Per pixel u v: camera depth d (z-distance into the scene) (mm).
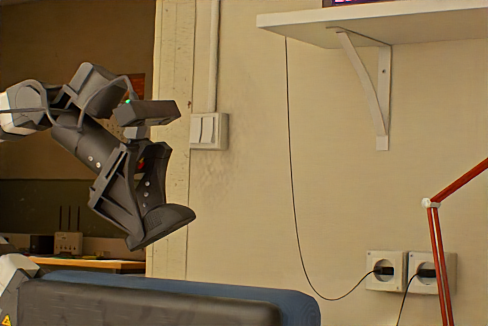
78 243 6064
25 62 6634
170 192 2144
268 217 2015
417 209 1846
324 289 1938
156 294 1093
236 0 2087
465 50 1814
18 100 1487
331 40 1865
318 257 1949
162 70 2175
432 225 1730
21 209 6574
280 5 2029
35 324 1211
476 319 1774
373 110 1865
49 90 1475
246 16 2072
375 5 1644
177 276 2121
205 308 1038
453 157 1815
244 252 2040
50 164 6461
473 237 1786
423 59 1857
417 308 1834
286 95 2009
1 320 1474
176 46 2158
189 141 2072
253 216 2034
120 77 1422
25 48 6642
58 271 1269
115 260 5626
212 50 2090
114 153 1420
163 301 1078
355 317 1899
